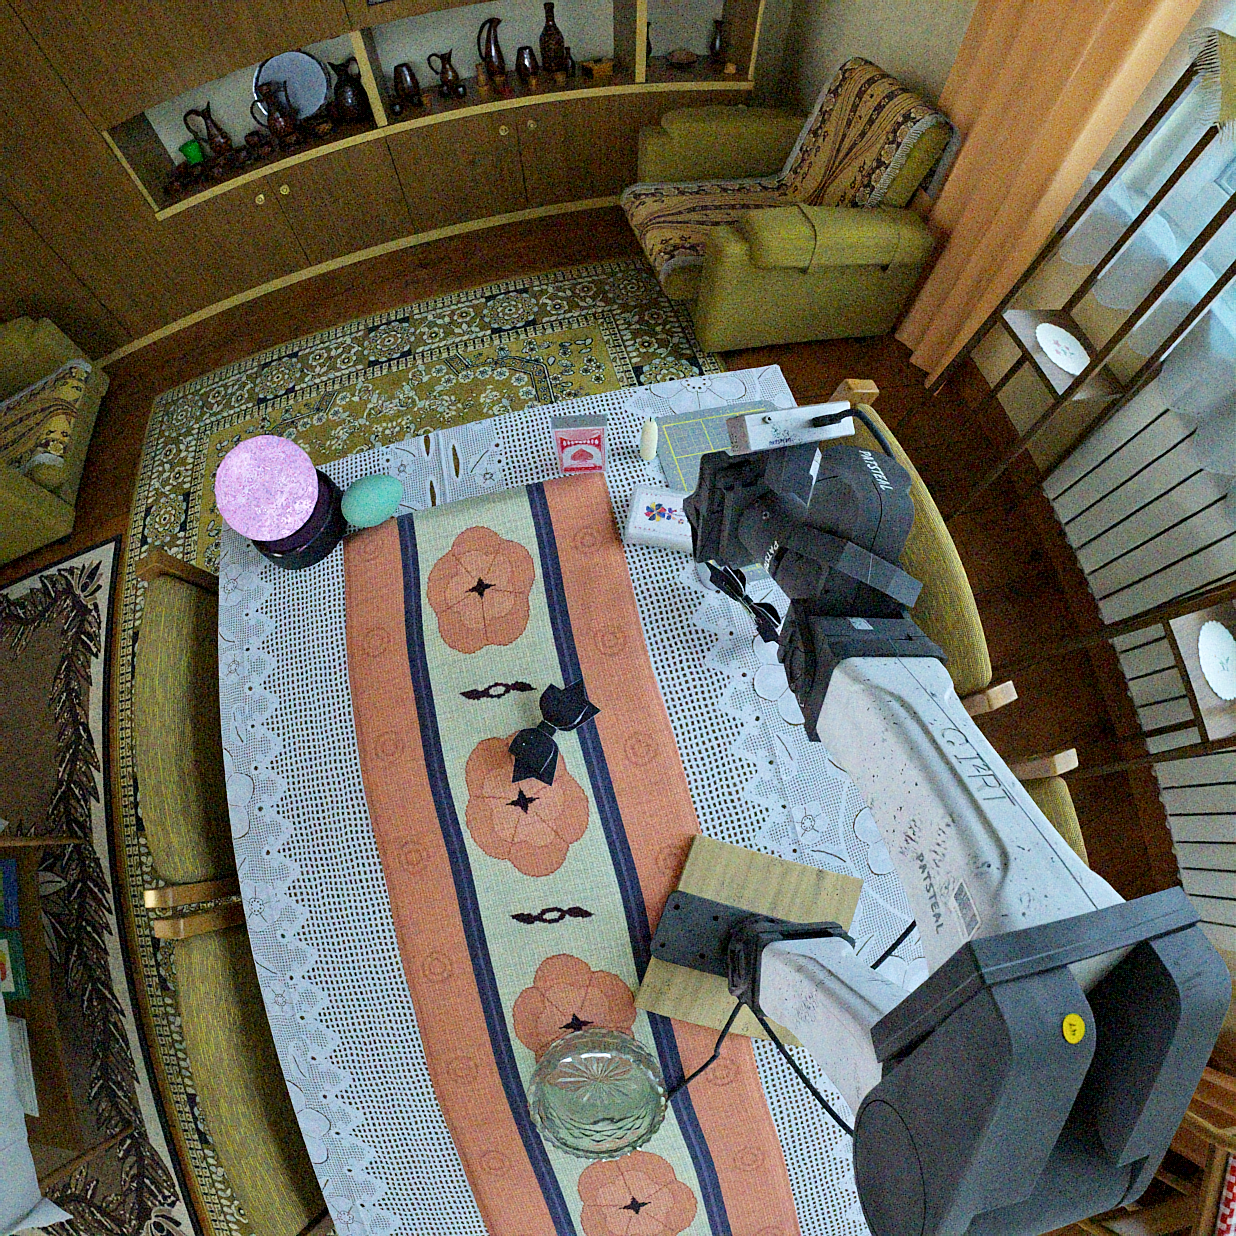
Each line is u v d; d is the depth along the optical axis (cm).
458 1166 39.2
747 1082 42.4
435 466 65.1
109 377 175.3
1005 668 120.1
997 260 114.3
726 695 55.7
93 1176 79.1
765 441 33.4
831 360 165.0
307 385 164.3
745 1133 40.3
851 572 28.8
